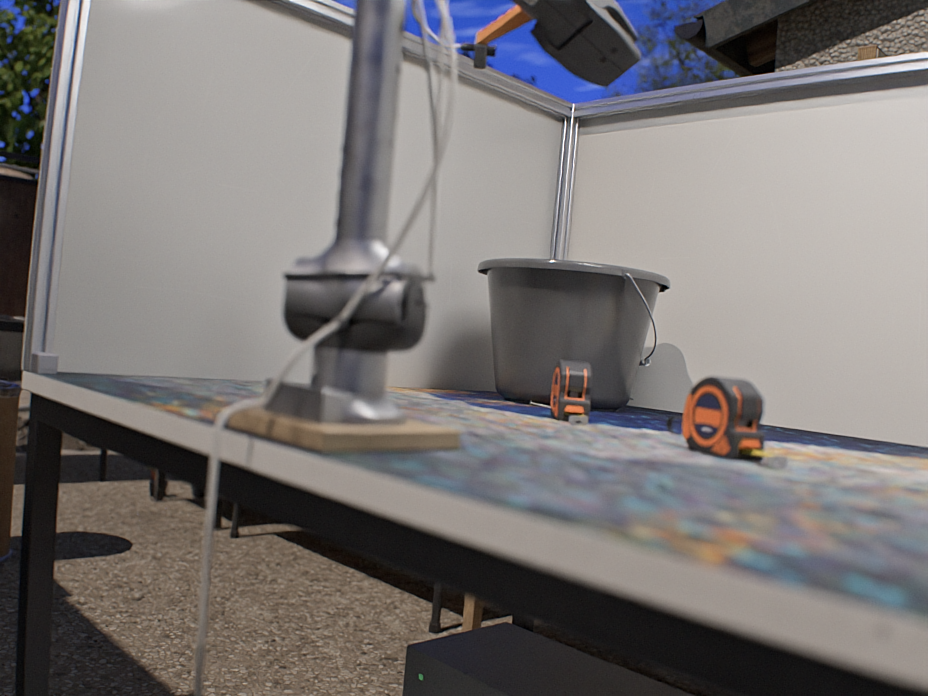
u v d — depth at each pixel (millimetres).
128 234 1205
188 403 896
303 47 1382
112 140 1175
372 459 620
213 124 1283
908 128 1351
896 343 1353
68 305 1153
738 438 844
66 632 2416
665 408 1667
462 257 1679
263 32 1327
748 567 384
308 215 1419
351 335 690
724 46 2814
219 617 2707
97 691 2056
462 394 1555
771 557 409
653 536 437
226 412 653
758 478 718
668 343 1670
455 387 1696
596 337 1388
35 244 1107
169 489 4665
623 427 1141
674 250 1671
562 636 2855
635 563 411
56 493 1117
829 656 340
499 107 1717
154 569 3147
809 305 1465
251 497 688
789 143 1504
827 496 642
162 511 4114
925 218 1327
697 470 737
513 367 1441
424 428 705
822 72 1437
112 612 2633
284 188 1382
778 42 2657
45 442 1102
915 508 616
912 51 2346
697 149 1643
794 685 359
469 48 1085
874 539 478
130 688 2099
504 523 475
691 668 396
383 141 698
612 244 1780
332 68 1426
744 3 2641
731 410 848
